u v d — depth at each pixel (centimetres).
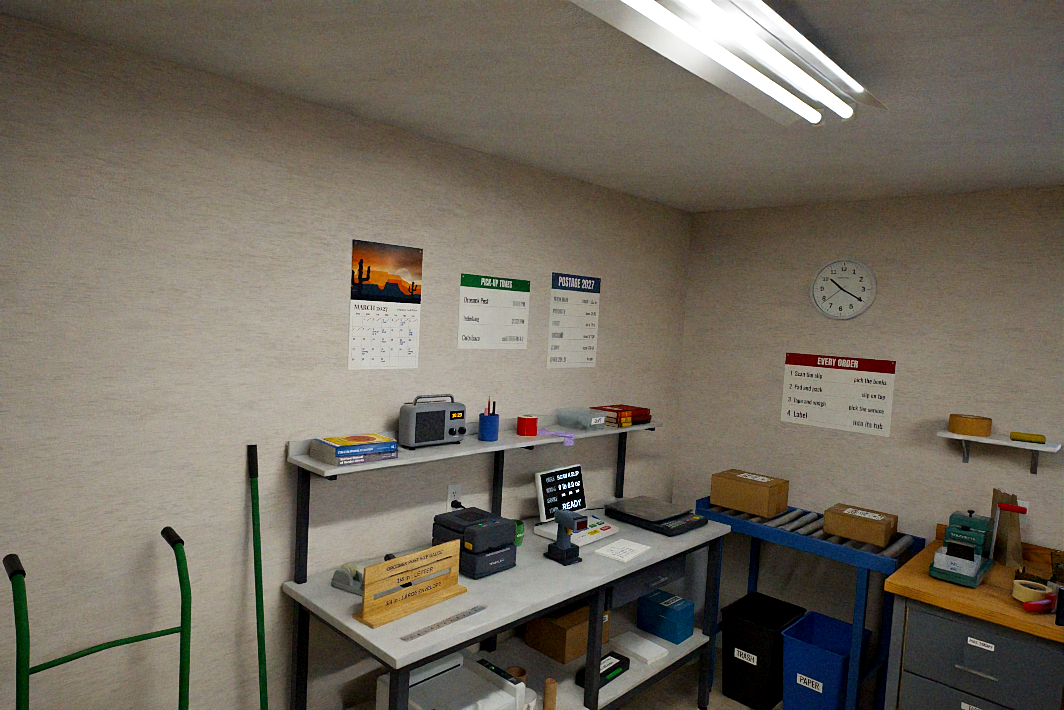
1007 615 220.0
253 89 201.0
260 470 212.5
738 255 366.1
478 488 281.8
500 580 230.8
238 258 202.0
